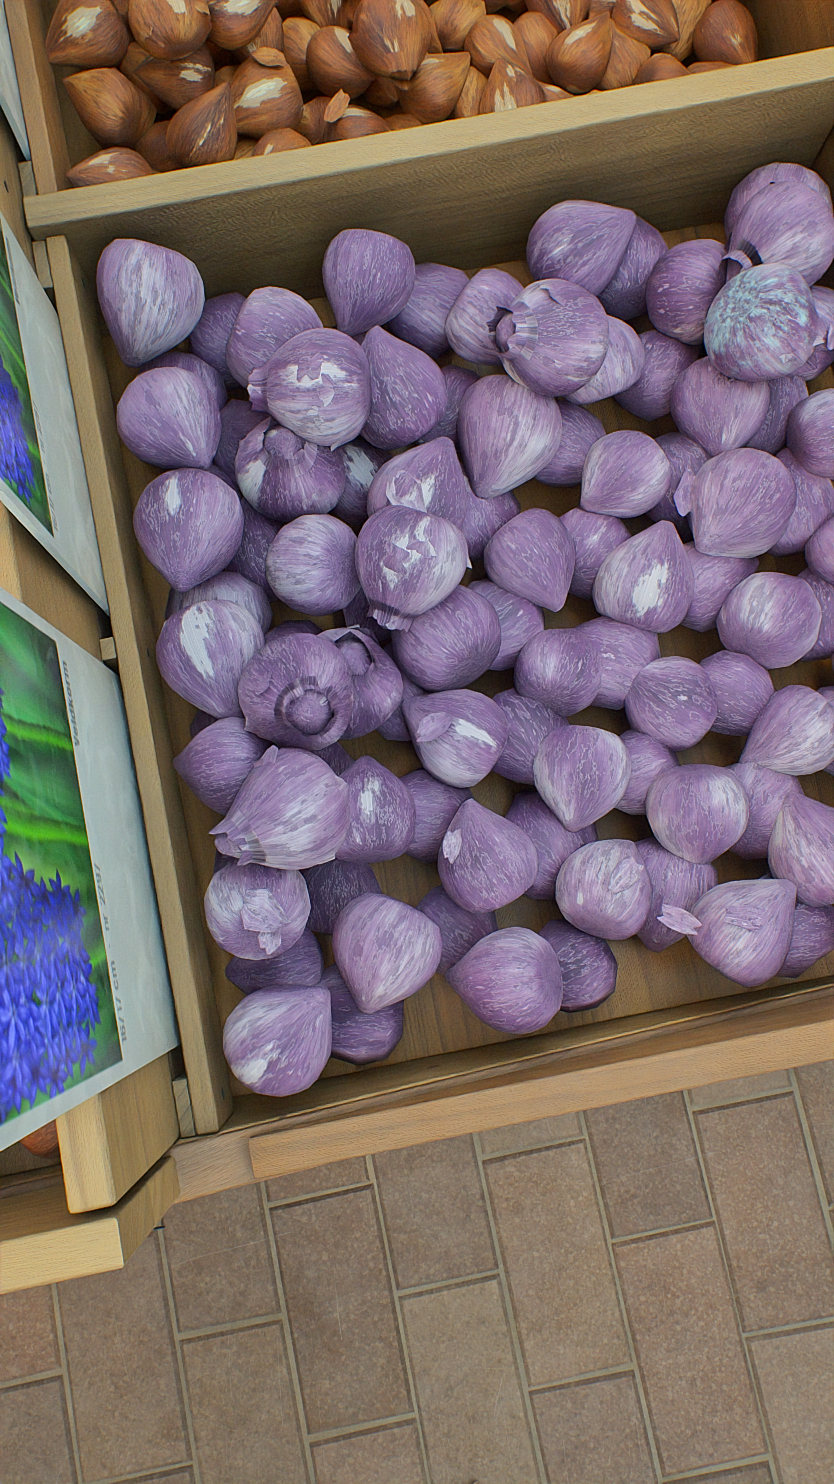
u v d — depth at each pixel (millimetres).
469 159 547
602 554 570
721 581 570
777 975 557
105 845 442
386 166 540
